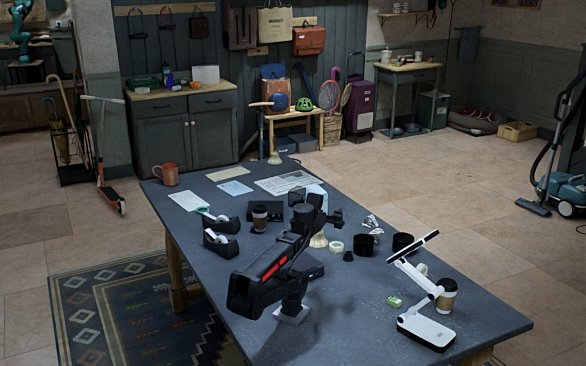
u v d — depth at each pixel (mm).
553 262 3341
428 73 5560
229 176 2702
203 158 4738
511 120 5954
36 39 7193
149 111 4357
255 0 4827
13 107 5846
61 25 7620
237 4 4558
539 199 4050
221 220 2141
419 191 4394
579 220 3872
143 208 4152
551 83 5429
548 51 5383
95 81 4368
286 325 1591
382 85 5837
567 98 3731
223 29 4730
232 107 4637
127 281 3189
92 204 4233
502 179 4612
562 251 3465
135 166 4830
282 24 4901
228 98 4590
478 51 6222
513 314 1627
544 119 5584
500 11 5834
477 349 1506
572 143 4132
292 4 5002
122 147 4670
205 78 4659
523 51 5662
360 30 5436
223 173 2741
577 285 3103
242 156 5240
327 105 5590
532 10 5470
